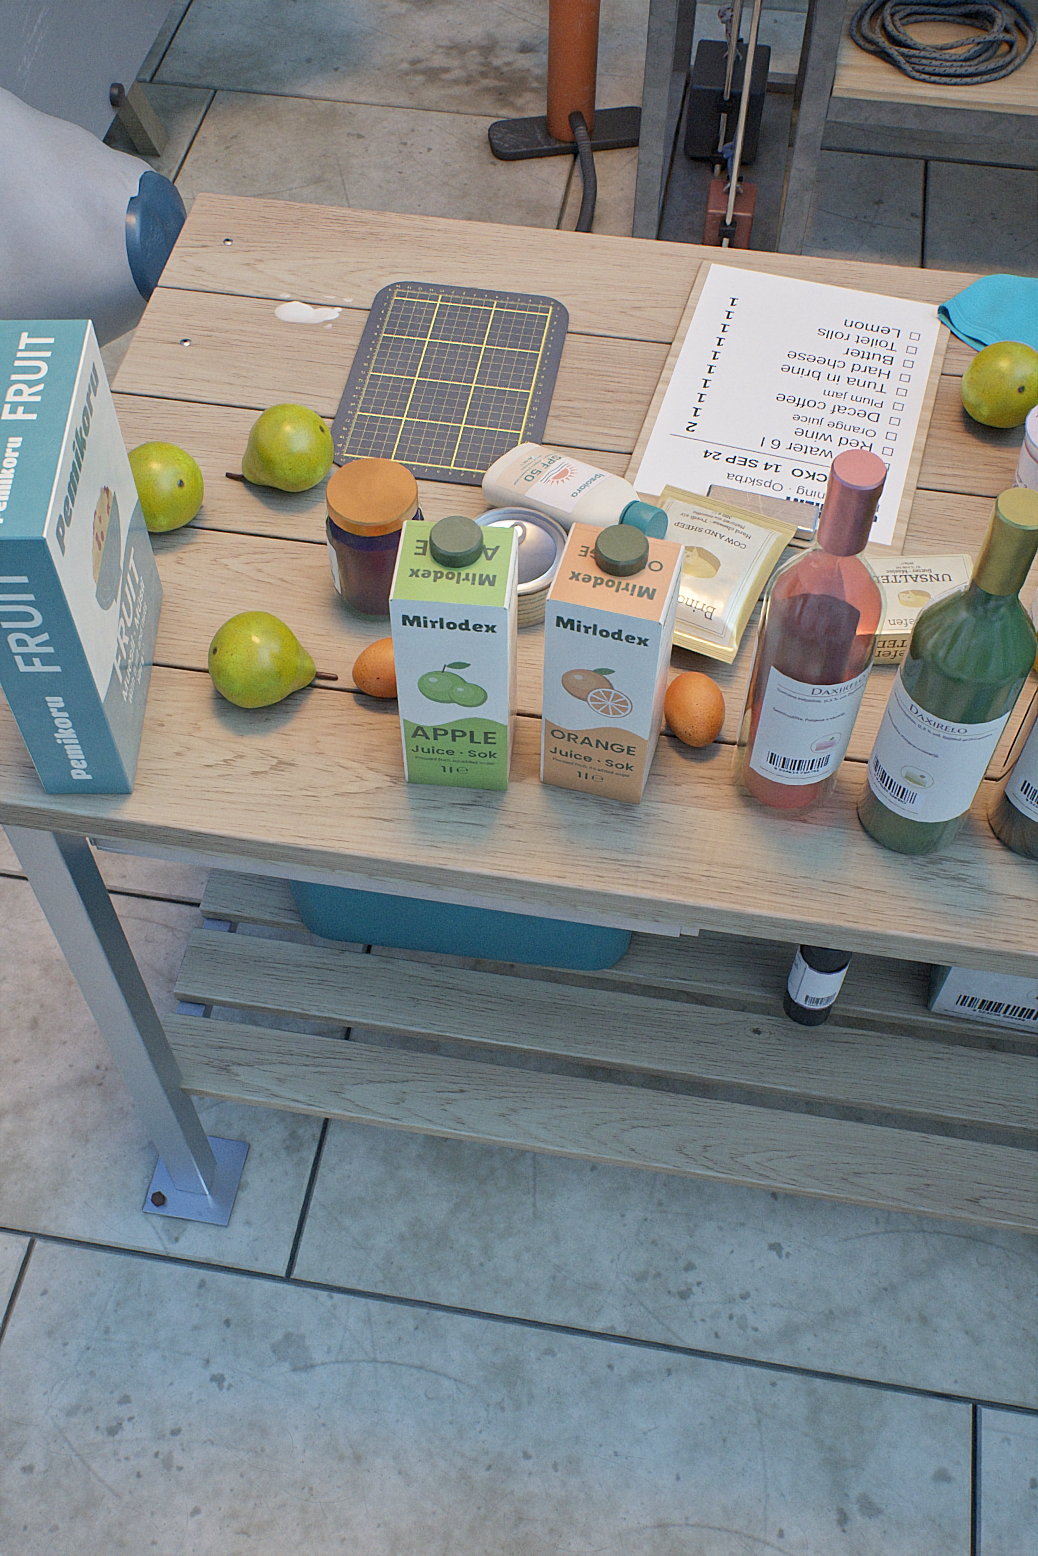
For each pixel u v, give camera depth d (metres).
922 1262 1.807
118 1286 1.797
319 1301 1.786
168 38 3.191
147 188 1.900
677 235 2.784
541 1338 1.762
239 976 1.734
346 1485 1.678
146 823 1.132
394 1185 1.861
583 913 1.248
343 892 1.652
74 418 0.991
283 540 1.282
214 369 1.394
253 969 1.739
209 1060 1.679
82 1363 1.750
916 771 1.035
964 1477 1.679
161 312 1.437
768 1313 1.776
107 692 1.071
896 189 2.902
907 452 1.326
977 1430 1.709
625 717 1.056
